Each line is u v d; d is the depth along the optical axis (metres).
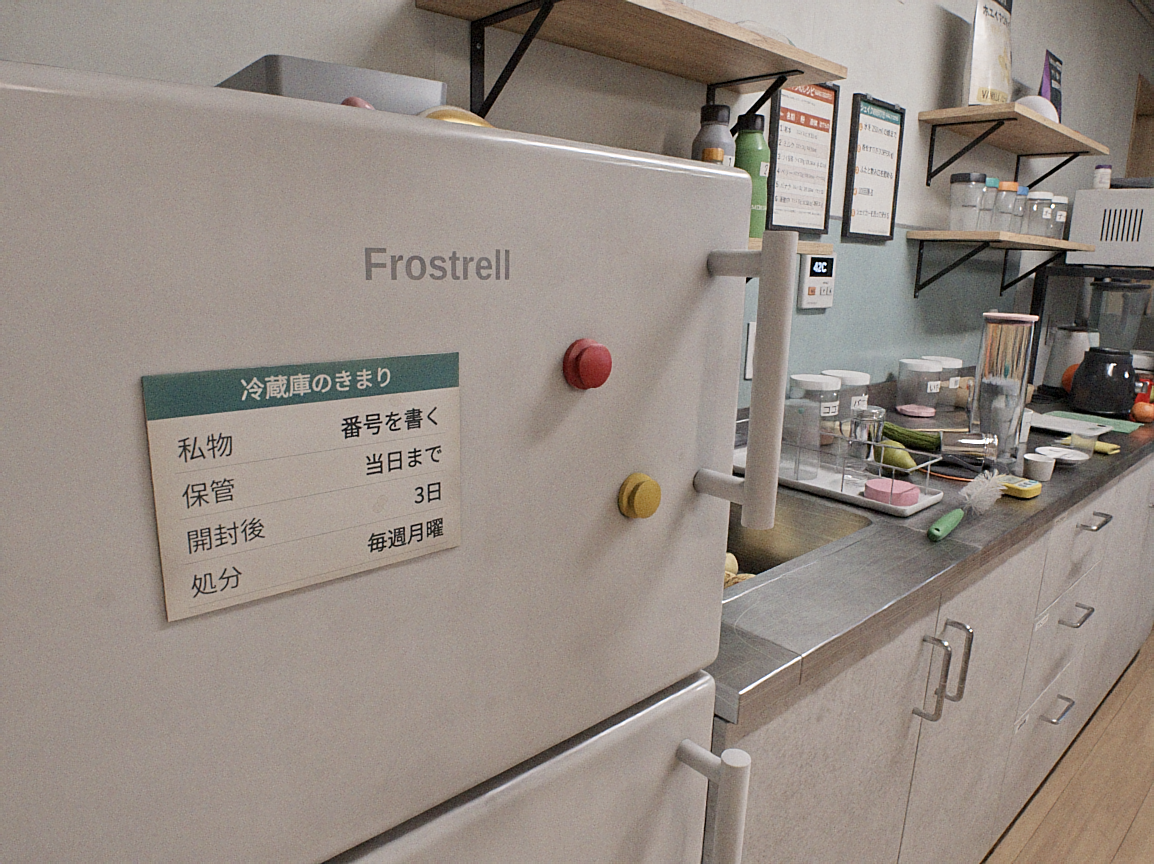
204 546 0.322
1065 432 1.811
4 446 0.268
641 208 0.461
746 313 1.593
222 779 0.347
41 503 0.279
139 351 0.293
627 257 0.461
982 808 1.396
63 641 0.292
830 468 1.432
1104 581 1.757
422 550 0.398
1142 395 2.188
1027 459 1.422
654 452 0.510
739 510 1.368
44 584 0.285
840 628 0.820
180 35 0.814
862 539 1.089
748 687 0.703
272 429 0.333
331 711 0.380
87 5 0.751
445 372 0.388
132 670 0.312
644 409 0.496
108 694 0.307
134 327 0.290
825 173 1.680
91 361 0.282
